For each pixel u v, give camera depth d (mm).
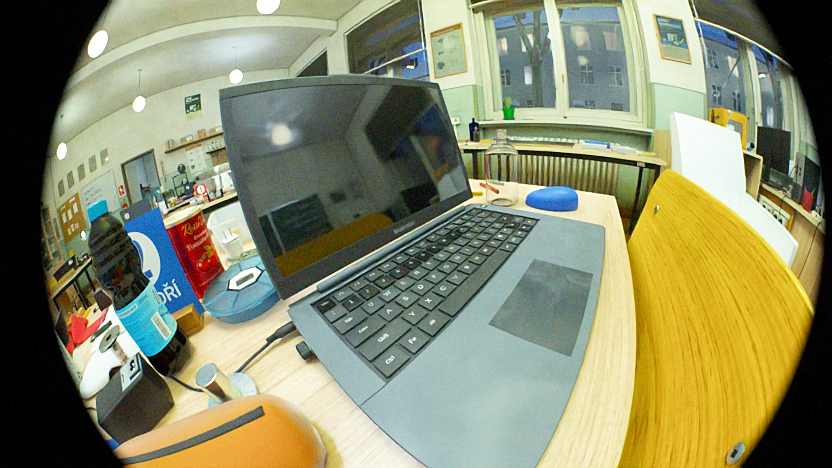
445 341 141
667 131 901
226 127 139
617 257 215
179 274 146
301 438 64
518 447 70
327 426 95
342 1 2354
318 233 205
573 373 101
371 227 248
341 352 135
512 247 245
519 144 1475
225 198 1139
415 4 2149
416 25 2428
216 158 3660
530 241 250
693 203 107
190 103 2768
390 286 207
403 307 180
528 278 190
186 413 65
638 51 1177
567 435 76
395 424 89
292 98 184
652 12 781
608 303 159
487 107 2420
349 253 227
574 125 1776
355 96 237
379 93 261
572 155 1262
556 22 1533
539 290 174
